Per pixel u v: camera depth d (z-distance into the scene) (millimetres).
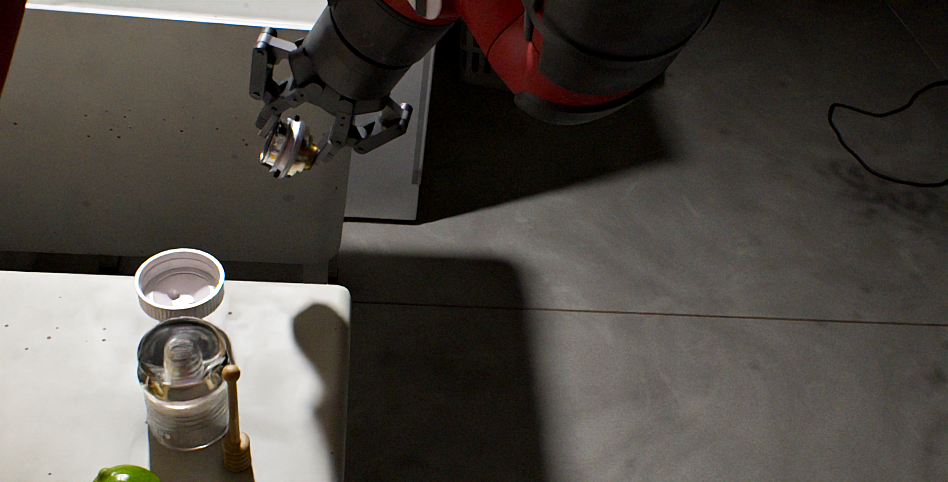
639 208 2177
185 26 881
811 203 2278
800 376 1849
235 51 905
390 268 1926
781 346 1904
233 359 765
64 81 919
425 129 1854
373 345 1767
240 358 767
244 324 794
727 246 2116
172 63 911
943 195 2375
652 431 1701
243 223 1077
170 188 1031
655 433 1699
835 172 2389
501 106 2417
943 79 2829
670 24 371
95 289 802
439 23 617
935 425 1799
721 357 1859
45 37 882
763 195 2277
